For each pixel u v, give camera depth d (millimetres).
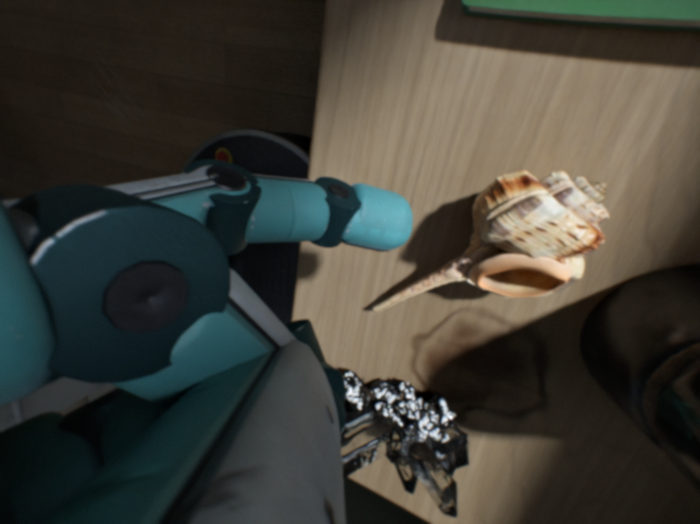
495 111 160
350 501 787
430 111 170
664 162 145
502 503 223
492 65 155
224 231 82
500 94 157
